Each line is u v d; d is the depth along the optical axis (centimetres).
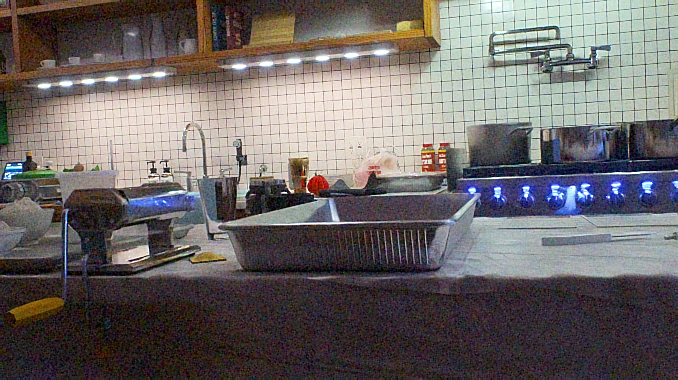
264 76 340.5
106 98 368.6
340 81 328.9
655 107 288.3
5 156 390.9
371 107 325.0
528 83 303.0
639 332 68.8
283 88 337.8
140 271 91.2
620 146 261.5
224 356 85.1
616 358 69.9
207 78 349.9
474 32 308.8
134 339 95.0
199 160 353.9
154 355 94.2
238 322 82.8
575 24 295.8
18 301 92.6
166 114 358.2
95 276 88.9
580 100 297.0
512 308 72.9
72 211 87.1
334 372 79.9
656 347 68.7
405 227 77.2
